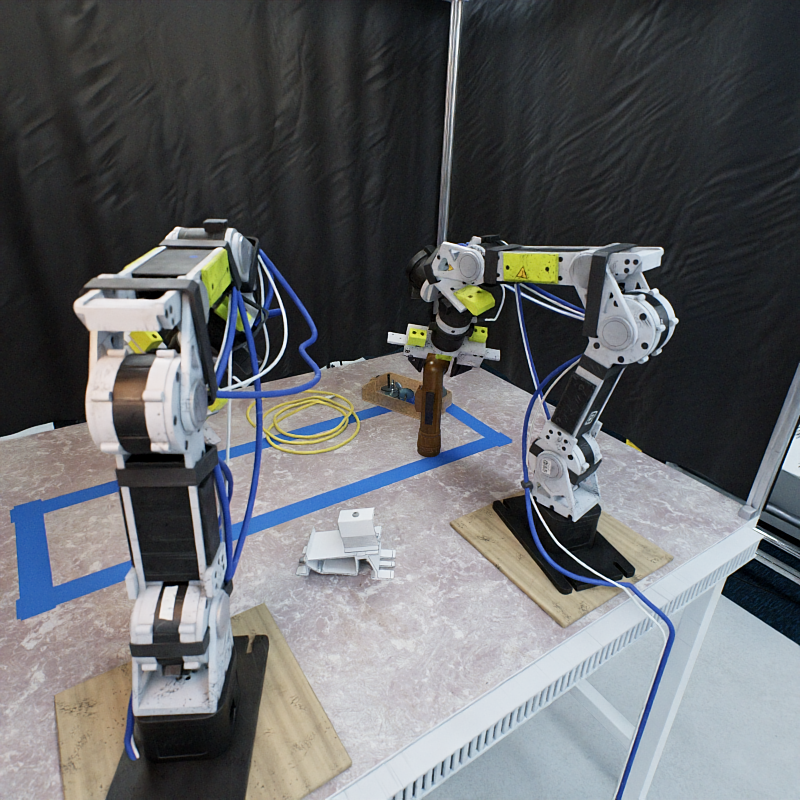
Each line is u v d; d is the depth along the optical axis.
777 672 1.721
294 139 1.223
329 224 1.360
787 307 0.881
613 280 0.660
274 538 0.880
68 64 0.964
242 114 1.140
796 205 0.846
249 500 0.614
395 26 1.252
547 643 0.717
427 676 0.669
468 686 0.659
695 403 1.048
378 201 1.392
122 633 0.715
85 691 0.634
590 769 1.446
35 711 0.622
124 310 0.409
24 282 1.065
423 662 0.686
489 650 0.705
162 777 0.546
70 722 0.603
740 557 0.902
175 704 0.532
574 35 1.078
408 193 1.448
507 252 0.760
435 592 0.788
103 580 0.794
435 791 1.387
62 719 0.606
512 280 0.764
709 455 1.058
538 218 1.245
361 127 1.303
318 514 0.936
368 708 0.632
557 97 1.138
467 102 1.360
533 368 0.969
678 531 0.923
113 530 0.888
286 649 0.688
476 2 1.271
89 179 1.042
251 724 0.594
